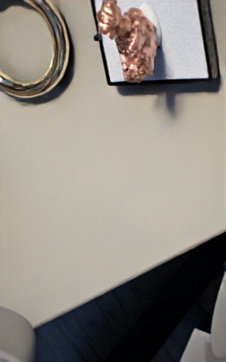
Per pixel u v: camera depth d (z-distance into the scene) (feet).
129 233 0.851
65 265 0.912
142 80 0.749
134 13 0.699
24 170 0.884
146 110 0.781
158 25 0.711
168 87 0.760
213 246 2.177
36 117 0.847
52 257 0.917
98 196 0.851
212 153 0.766
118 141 0.811
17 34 0.816
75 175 0.854
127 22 0.673
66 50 0.779
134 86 0.776
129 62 0.687
